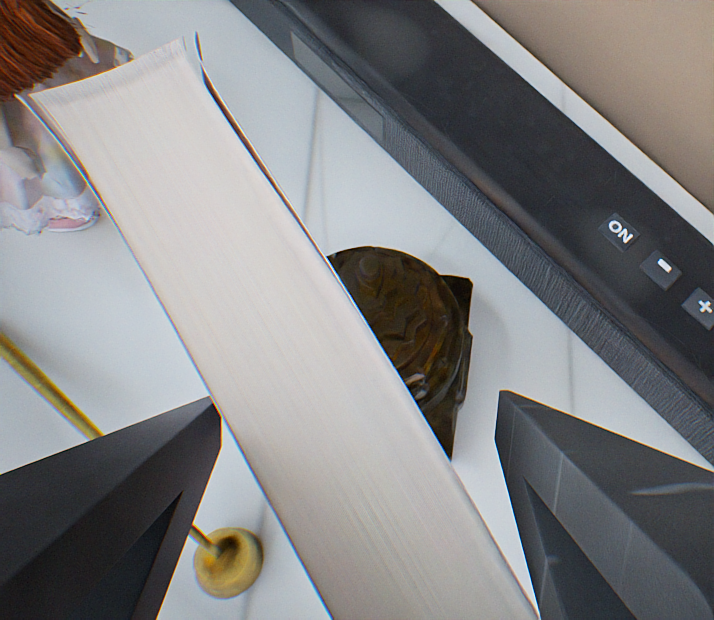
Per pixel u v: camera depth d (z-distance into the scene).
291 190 0.510
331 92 0.530
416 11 0.527
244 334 0.123
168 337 0.448
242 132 0.138
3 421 0.411
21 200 0.377
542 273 0.466
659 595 0.079
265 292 0.126
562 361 0.484
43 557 0.074
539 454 0.117
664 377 0.434
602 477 0.098
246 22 0.573
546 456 0.114
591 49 0.595
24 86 0.319
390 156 0.537
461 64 0.511
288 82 0.553
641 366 0.446
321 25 0.507
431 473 0.121
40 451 0.407
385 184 0.525
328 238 0.497
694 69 0.531
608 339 0.455
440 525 0.118
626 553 0.086
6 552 0.072
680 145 0.585
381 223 0.510
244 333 0.123
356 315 0.128
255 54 0.560
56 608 0.077
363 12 0.518
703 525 0.084
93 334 0.441
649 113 0.590
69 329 0.440
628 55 0.570
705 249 0.472
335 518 0.115
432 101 0.491
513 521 0.431
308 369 0.123
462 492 0.121
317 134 0.535
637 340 0.440
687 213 0.558
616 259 0.457
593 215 0.470
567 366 0.483
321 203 0.509
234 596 0.389
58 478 0.090
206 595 0.388
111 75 0.135
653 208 0.480
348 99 0.516
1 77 0.302
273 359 0.122
